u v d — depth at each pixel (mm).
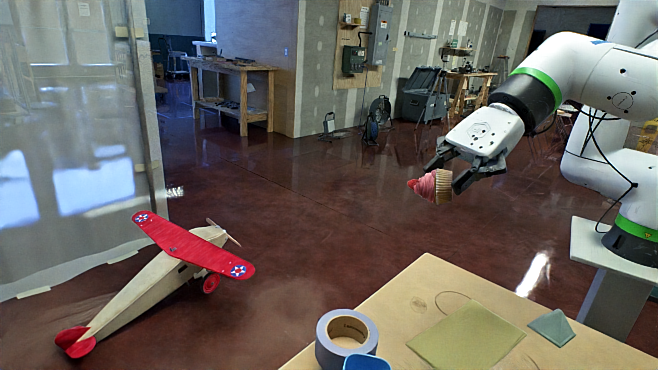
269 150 4291
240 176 3452
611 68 566
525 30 8953
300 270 2138
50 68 8160
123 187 3023
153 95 7040
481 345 651
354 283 2062
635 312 943
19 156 3499
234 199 2970
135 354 1509
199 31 10373
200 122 5310
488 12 8454
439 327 685
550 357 639
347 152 4458
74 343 1466
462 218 2964
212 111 6083
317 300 1905
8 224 2361
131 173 3317
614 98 570
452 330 680
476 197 3411
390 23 5474
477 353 633
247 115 4764
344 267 2200
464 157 667
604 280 962
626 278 933
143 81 6378
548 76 605
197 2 10075
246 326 1699
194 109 5442
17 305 1713
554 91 606
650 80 531
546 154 5107
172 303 1803
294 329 1705
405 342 646
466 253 2459
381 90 6119
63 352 1492
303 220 2722
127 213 2617
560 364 626
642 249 880
